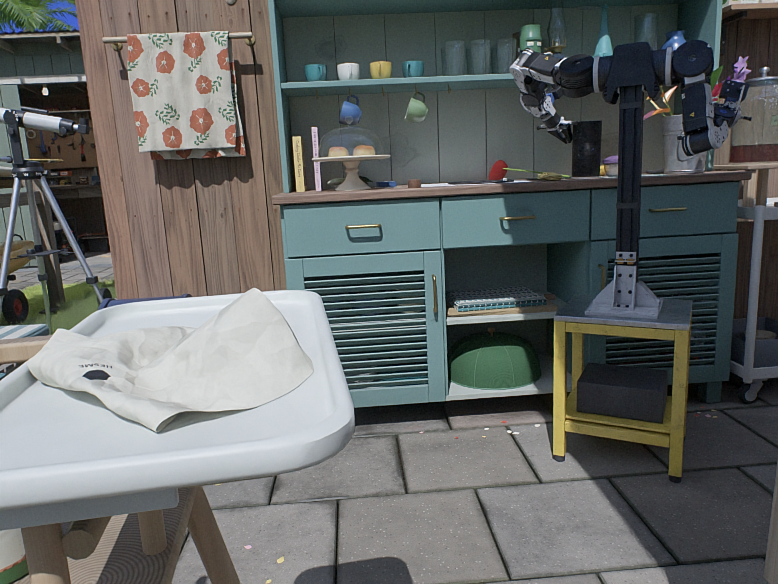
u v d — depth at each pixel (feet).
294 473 6.192
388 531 5.128
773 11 7.519
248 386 1.488
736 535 4.847
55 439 1.299
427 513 5.366
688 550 4.693
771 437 6.463
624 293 5.961
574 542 4.860
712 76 6.188
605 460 6.146
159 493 1.209
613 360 7.115
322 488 5.872
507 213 6.675
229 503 5.687
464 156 7.940
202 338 1.570
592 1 7.402
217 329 1.564
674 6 7.752
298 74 7.599
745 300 8.673
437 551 4.831
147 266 7.991
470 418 7.321
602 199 6.718
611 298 6.048
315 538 5.078
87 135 26.707
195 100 7.349
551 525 5.101
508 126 7.904
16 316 13.191
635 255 5.855
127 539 1.950
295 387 1.533
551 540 4.900
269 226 8.000
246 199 7.907
